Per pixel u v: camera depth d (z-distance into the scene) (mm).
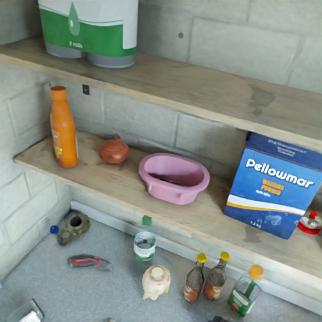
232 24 632
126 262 1076
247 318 952
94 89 879
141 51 751
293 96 602
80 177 792
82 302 939
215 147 817
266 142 634
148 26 709
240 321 942
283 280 992
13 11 701
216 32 654
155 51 736
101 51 600
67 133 747
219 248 1035
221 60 683
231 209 710
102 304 941
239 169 640
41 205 1050
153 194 750
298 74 633
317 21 569
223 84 618
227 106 525
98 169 828
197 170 769
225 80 640
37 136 917
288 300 1013
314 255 656
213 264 1072
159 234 1131
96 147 918
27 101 832
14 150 845
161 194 735
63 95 716
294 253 655
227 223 709
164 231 1109
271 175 611
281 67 639
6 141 806
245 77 672
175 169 800
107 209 1180
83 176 797
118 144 835
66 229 1127
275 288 1007
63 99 721
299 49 607
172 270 1069
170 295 989
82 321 892
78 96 919
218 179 848
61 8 581
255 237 681
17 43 704
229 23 634
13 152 843
